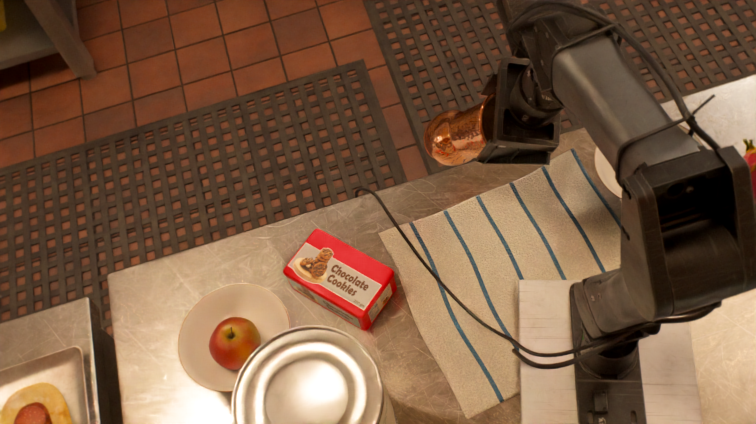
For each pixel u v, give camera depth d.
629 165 0.628
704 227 0.637
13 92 2.633
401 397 1.013
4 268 2.292
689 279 0.619
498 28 2.515
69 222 2.345
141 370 1.075
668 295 0.621
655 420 0.950
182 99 2.528
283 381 0.858
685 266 0.620
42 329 1.125
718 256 0.620
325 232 1.091
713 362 0.987
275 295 1.016
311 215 1.165
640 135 0.633
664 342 0.995
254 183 2.333
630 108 0.666
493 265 1.088
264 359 0.873
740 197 0.602
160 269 1.150
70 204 2.370
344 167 2.315
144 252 2.255
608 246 1.081
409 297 1.079
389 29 2.562
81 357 1.078
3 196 2.417
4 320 2.201
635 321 0.837
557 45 0.728
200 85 2.548
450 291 1.071
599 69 0.707
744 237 0.613
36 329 1.126
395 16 2.587
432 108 2.383
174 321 1.106
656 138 0.635
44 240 2.317
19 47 2.504
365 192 2.264
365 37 2.565
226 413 1.031
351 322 1.064
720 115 1.164
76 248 2.290
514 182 1.149
